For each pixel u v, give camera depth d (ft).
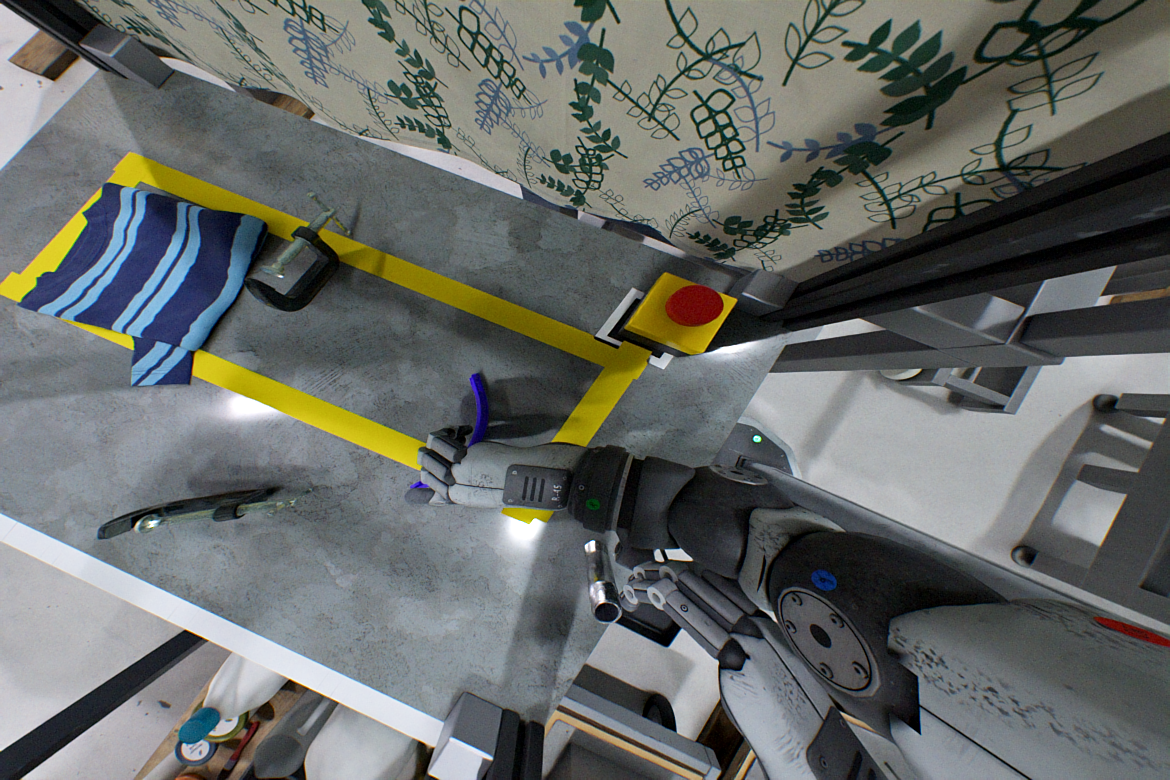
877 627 0.279
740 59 0.485
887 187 0.566
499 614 0.893
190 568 0.913
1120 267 2.662
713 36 0.466
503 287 1.006
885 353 1.867
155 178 1.058
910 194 0.564
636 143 0.696
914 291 0.609
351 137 1.072
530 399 0.963
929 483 3.469
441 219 1.034
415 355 0.982
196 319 0.953
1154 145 0.347
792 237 0.782
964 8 0.334
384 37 0.699
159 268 0.991
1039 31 0.331
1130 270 2.596
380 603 0.899
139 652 3.328
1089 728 0.185
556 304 0.998
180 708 3.263
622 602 0.612
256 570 0.911
